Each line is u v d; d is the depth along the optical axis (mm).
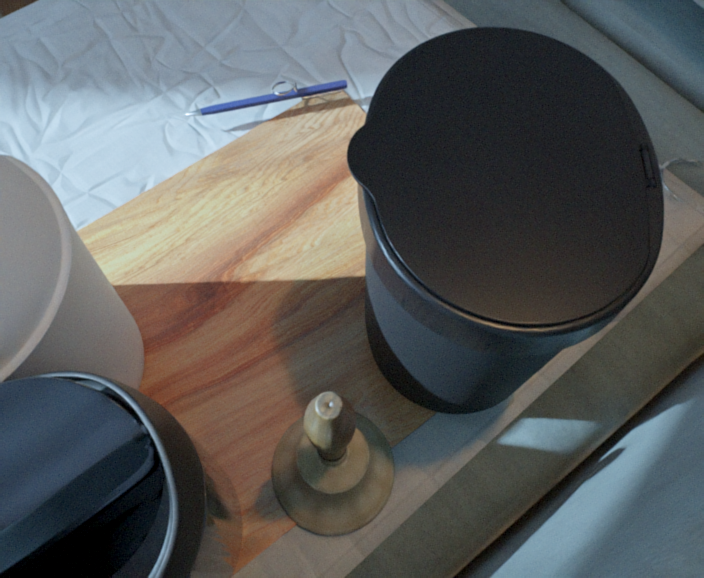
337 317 479
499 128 319
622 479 302
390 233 293
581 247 293
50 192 331
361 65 593
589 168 311
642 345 479
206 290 488
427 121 320
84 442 262
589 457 568
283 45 603
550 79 333
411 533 419
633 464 318
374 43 605
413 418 446
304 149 547
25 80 571
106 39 592
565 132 319
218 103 572
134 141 553
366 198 303
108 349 382
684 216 523
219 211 519
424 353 350
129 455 268
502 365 331
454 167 309
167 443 266
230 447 436
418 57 337
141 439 269
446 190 303
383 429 442
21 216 294
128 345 419
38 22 590
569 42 612
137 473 272
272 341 470
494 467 439
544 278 286
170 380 457
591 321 280
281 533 413
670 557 151
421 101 325
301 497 402
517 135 318
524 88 330
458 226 295
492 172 308
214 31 609
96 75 581
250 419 445
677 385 530
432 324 297
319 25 615
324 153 545
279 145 548
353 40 607
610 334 481
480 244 292
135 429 268
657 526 176
